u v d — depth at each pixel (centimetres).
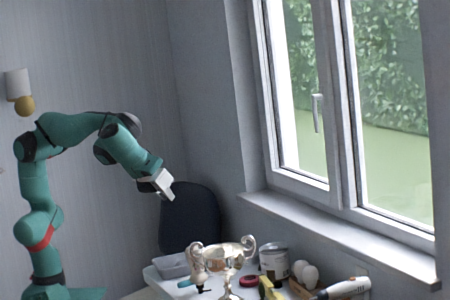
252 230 323.7
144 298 352.7
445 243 94.4
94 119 262.3
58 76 348.5
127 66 361.2
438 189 205.5
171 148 375.8
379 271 240.1
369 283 226.6
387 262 229.4
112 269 371.8
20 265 352.8
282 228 297.6
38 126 268.4
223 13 308.7
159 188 247.2
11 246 349.9
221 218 352.6
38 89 345.5
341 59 258.2
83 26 350.0
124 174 367.9
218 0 310.6
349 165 265.3
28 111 324.2
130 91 363.5
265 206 300.5
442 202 93.5
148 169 242.2
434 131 202.6
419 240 233.7
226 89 320.3
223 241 355.8
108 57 356.8
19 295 354.4
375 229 255.6
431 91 200.5
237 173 326.6
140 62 363.5
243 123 316.7
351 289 224.5
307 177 295.0
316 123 264.8
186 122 369.5
